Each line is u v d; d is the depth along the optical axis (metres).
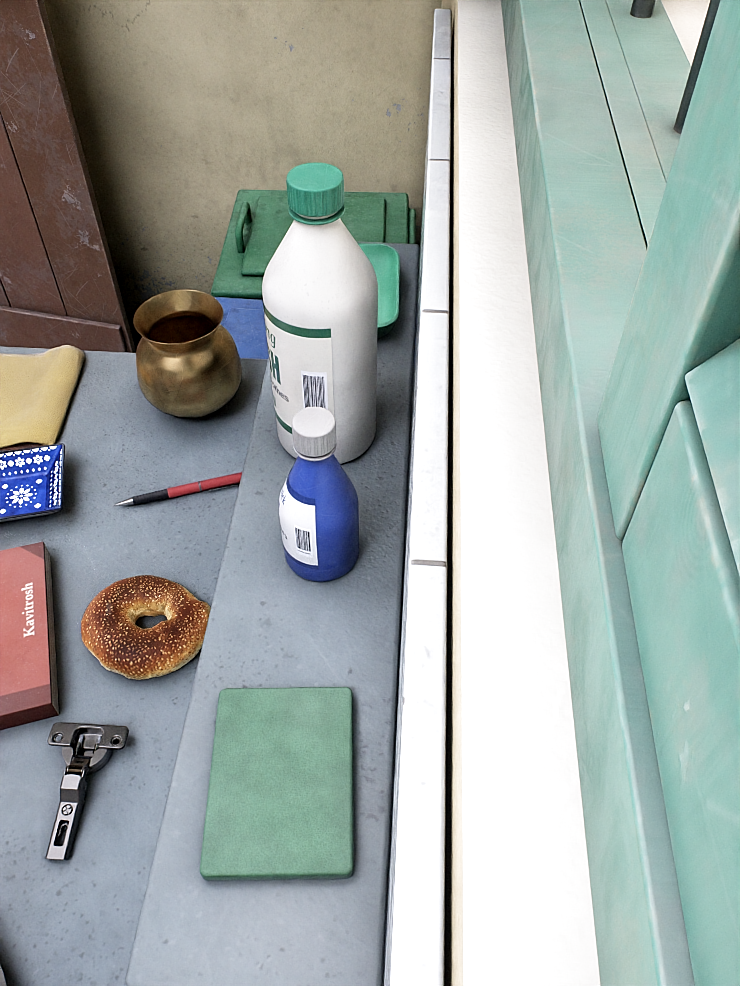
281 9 1.452
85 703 0.662
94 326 1.761
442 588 0.291
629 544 0.197
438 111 0.538
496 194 0.411
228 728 0.446
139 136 1.646
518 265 0.370
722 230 0.145
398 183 1.681
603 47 0.417
